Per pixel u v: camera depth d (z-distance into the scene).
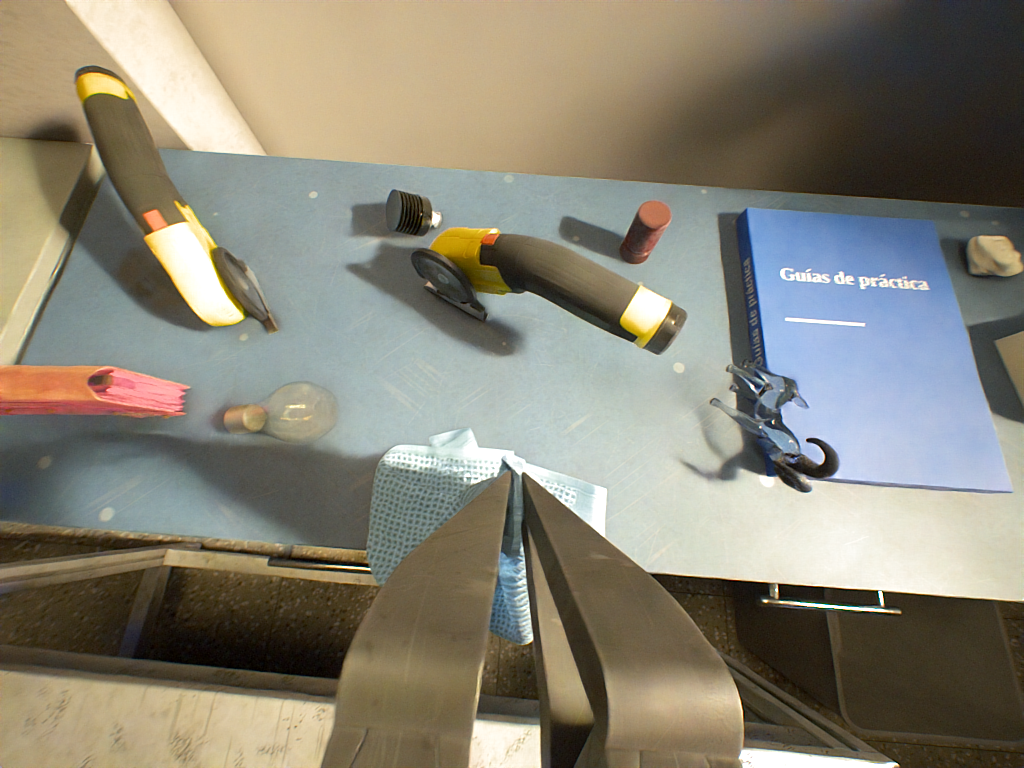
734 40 0.441
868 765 0.319
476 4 0.427
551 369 0.411
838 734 0.359
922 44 0.432
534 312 0.429
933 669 0.836
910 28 0.419
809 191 0.630
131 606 1.050
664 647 0.061
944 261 0.429
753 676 0.482
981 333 0.429
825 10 0.410
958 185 0.599
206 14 0.455
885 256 0.430
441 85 0.513
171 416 0.391
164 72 0.446
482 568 0.077
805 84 0.479
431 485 0.368
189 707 0.324
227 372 0.405
